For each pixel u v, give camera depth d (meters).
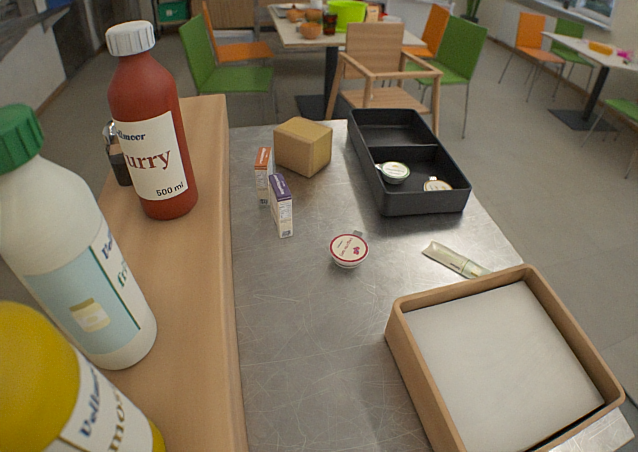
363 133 0.693
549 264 1.664
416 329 0.340
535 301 0.366
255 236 0.479
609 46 2.624
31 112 0.141
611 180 2.320
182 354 0.260
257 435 0.291
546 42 4.046
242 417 0.282
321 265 0.447
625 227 1.914
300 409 0.313
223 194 0.429
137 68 0.271
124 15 4.373
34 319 0.113
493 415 0.273
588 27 3.424
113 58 3.878
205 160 0.459
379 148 0.594
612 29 3.108
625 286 1.555
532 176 2.260
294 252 0.461
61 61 3.092
